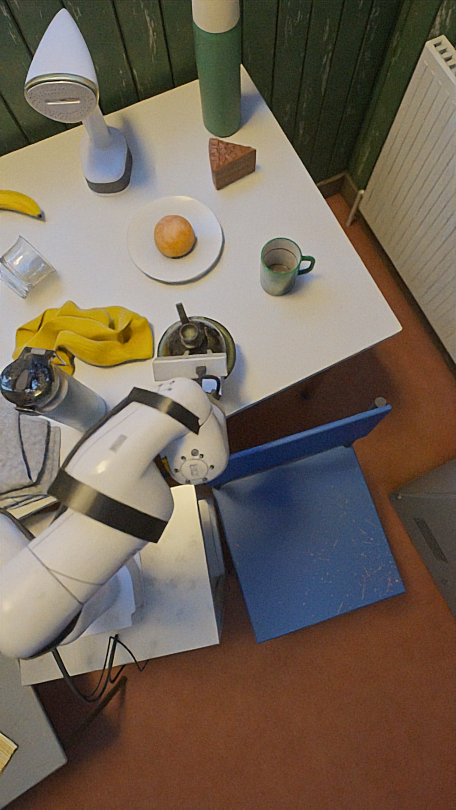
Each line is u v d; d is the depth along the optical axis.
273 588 1.036
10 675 0.988
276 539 1.060
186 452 0.440
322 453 1.106
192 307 0.876
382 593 1.036
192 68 1.000
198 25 0.743
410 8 1.094
